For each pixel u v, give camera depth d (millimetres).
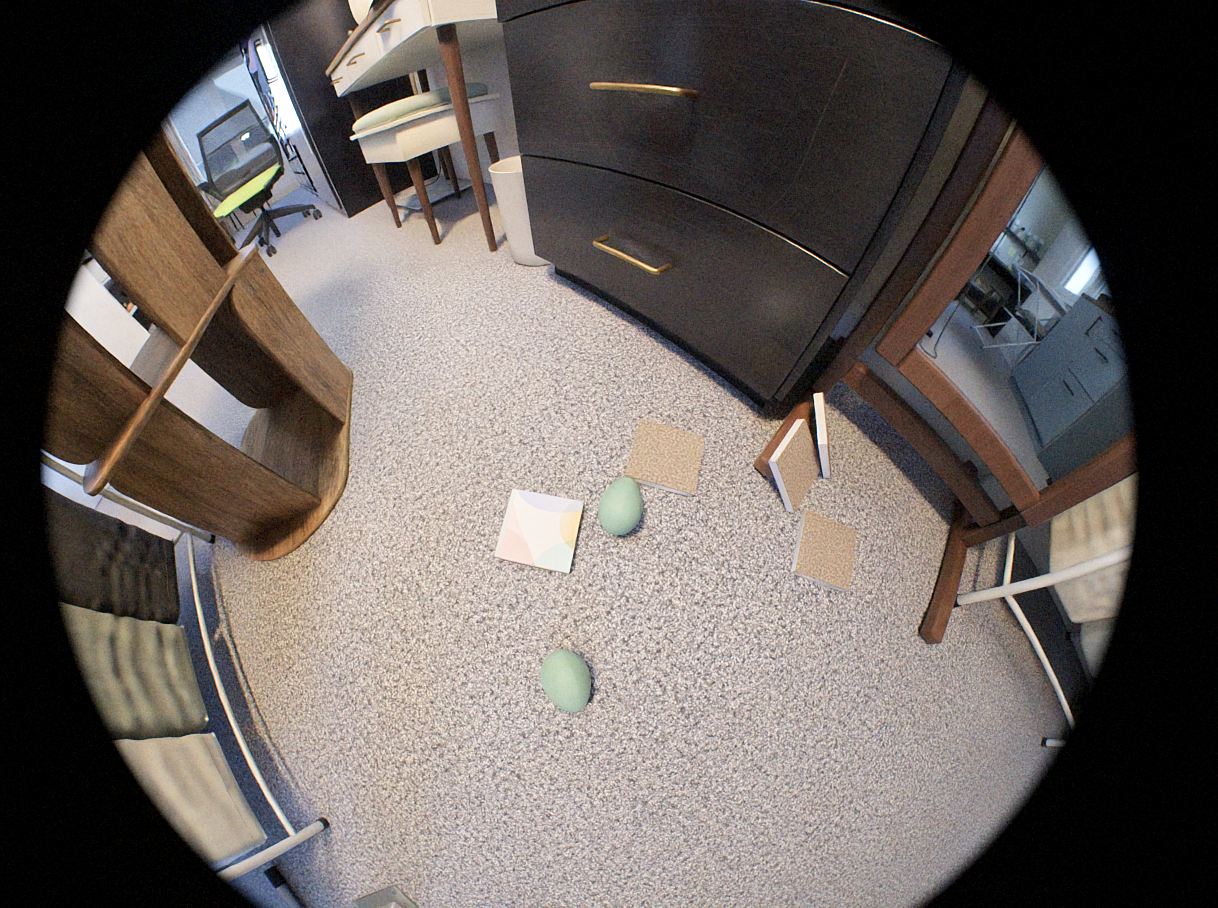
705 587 407
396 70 501
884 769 249
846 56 80
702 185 285
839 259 234
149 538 255
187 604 357
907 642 337
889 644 342
